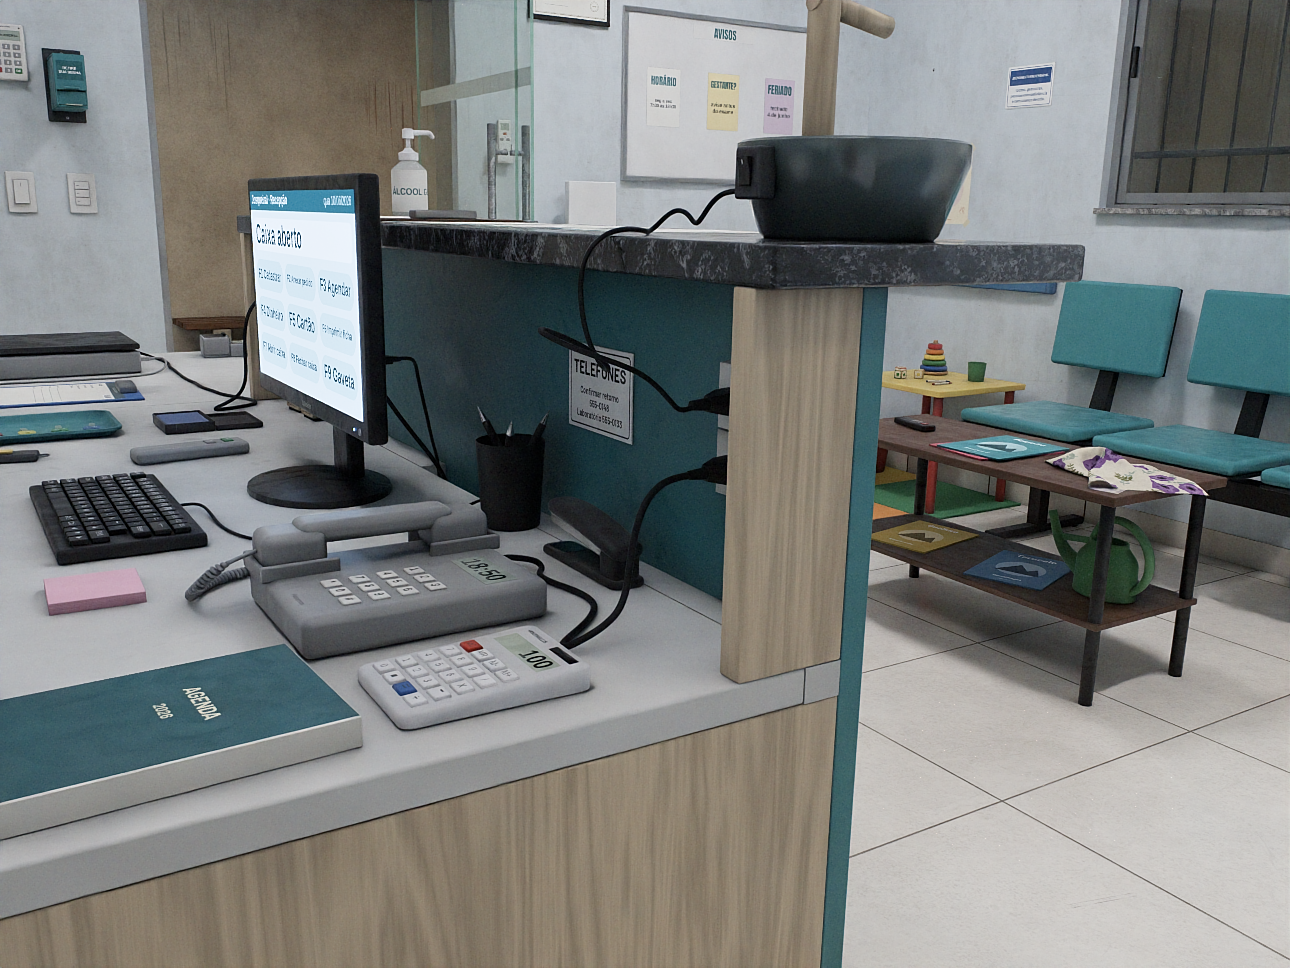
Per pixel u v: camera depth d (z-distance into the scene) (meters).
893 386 4.263
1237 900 1.867
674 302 1.037
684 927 0.867
